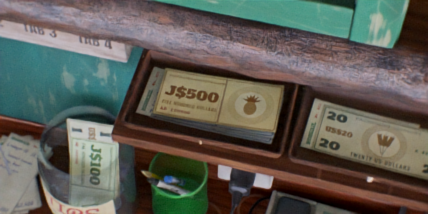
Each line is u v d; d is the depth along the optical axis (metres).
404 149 0.993
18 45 1.156
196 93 1.033
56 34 1.043
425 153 0.988
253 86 1.037
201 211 1.273
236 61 0.707
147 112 1.023
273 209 1.252
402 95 0.688
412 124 1.013
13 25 1.051
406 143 0.997
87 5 0.717
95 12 0.717
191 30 0.702
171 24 0.705
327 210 1.240
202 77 1.046
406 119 1.019
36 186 1.271
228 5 0.675
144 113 1.022
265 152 0.980
